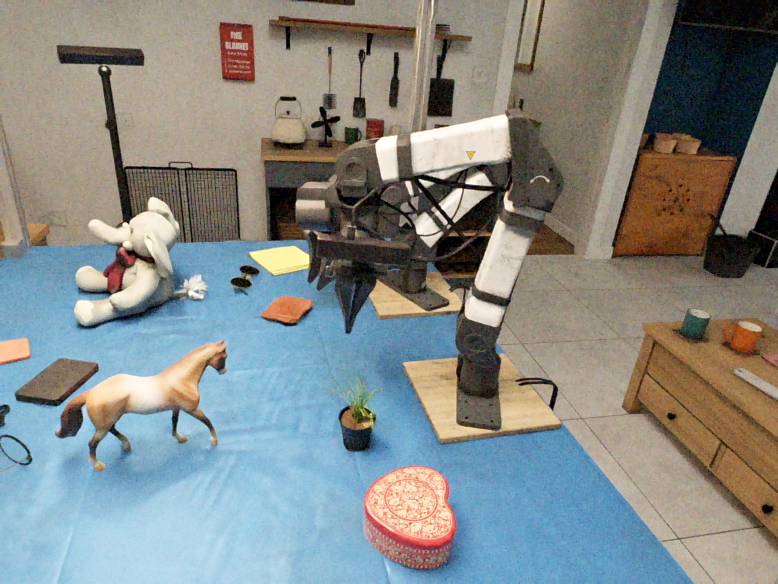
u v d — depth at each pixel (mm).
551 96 4509
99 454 730
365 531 636
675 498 1868
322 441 786
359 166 732
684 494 1889
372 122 3074
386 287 1251
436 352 1032
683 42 3846
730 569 1623
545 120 4616
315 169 2785
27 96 2768
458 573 608
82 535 616
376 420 837
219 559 601
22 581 562
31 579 564
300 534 639
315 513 668
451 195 1150
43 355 928
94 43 2726
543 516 690
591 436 2136
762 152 3868
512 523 677
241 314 1110
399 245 710
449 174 1113
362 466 746
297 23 2727
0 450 724
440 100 3157
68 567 579
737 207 4042
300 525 650
